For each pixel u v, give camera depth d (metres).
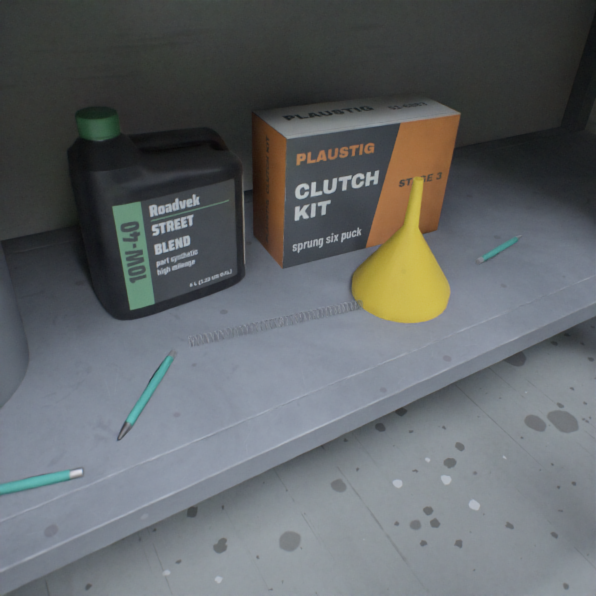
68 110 0.907
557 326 0.838
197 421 0.628
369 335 0.770
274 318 0.789
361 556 0.716
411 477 0.819
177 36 0.939
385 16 1.136
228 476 0.587
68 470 0.555
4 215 0.937
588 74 1.464
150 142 0.698
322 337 0.761
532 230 1.052
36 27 0.826
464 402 0.949
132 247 0.703
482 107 1.426
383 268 0.799
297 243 0.880
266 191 0.879
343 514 0.763
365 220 0.926
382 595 0.677
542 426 0.915
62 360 0.695
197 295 0.805
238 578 0.684
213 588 0.672
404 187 0.930
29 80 0.856
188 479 0.566
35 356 0.698
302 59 1.085
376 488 0.800
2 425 0.608
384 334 0.774
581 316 0.867
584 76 1.475
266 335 0.757
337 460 0.836
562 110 1.612
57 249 0.902
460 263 0.939
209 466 0.580
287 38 1.047
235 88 1.042
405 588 0.686
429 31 1.214
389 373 0.711
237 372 0.696
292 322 0.772
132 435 0.607
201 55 0.977
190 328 0.760
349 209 0.896
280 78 1.081
